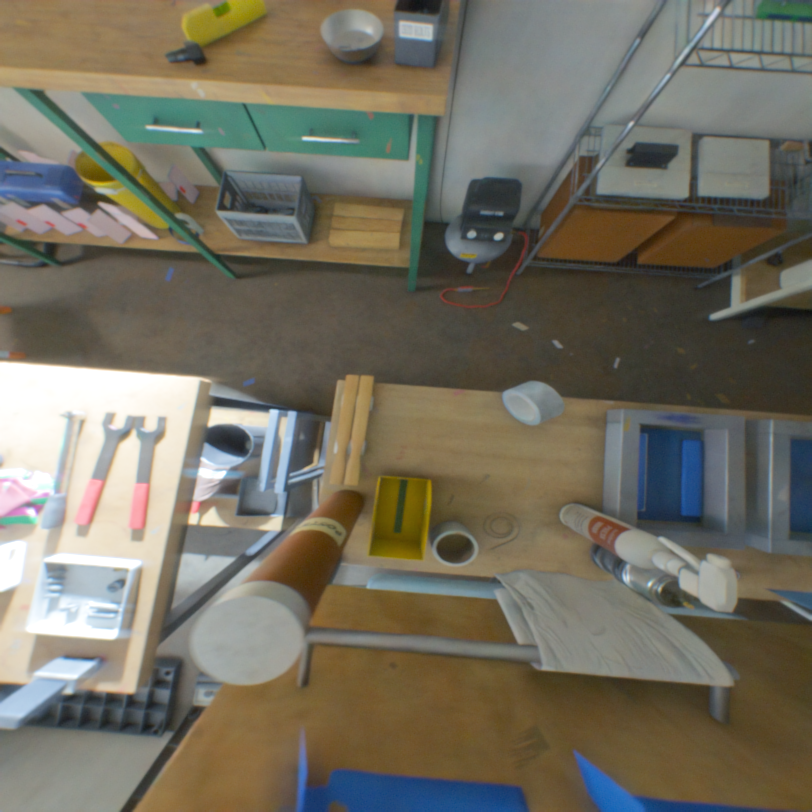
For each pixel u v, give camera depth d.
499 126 1.025
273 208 1.300
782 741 0.227
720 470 0.480
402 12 0.513
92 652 0.520
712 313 1.465
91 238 1.302
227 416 1.222
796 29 0.738
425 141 0.699
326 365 1.446
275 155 1.206
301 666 0.243
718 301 1.471
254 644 0.180
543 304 1.473
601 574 0.492
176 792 0.168
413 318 1.468
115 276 1.495
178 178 1.214
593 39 0.785
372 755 0.195
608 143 0.966
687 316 1.464
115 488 0.547
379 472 0.509
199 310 1.476
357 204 1.314
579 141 0.989
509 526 0.498
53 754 1.173
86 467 0.551
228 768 0.182
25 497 0.522
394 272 1.492
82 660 0.514
